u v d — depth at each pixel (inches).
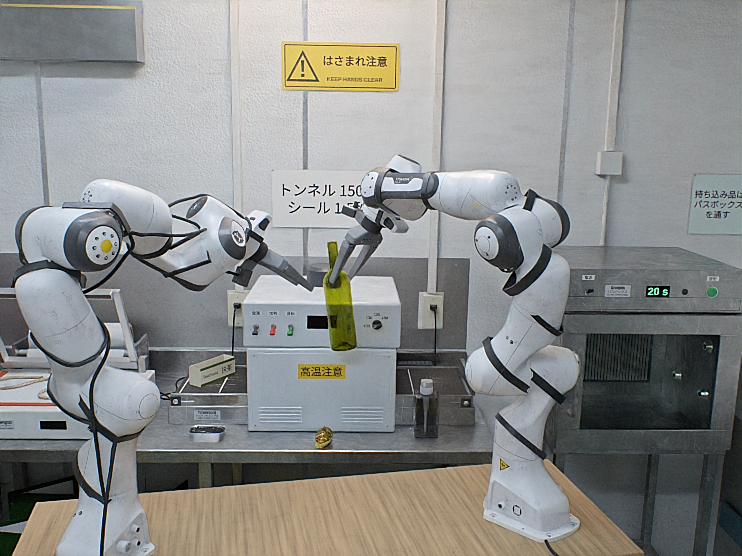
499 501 64.73
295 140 99.54
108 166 99.63
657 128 100.39
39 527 62.31
